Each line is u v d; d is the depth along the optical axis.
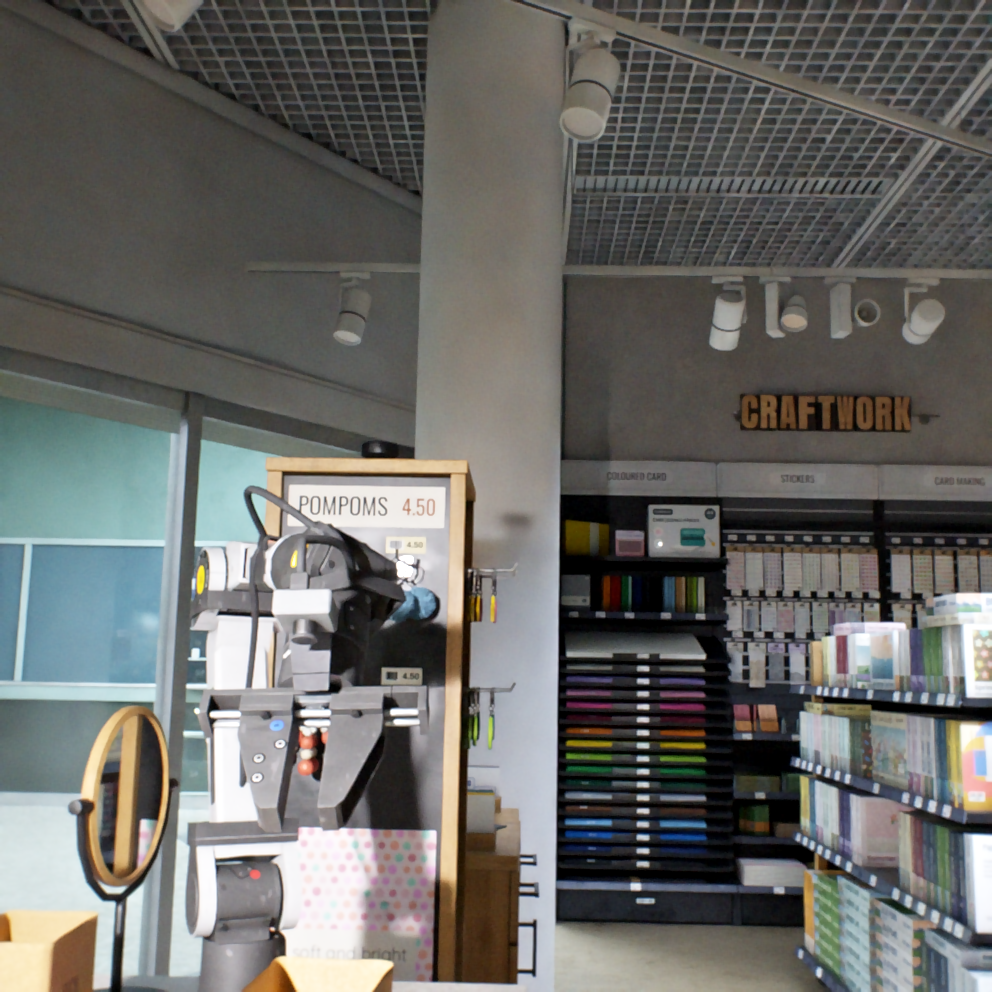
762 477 6.393
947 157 5.118
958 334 6.579
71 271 4.061
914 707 4.454
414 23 4.134
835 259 6.404
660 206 5.794
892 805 3.829
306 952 1.586
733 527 6.369
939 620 3.106
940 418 6.508
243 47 4.317
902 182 5.403
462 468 1.666
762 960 4.924
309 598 0.712
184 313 4.448
